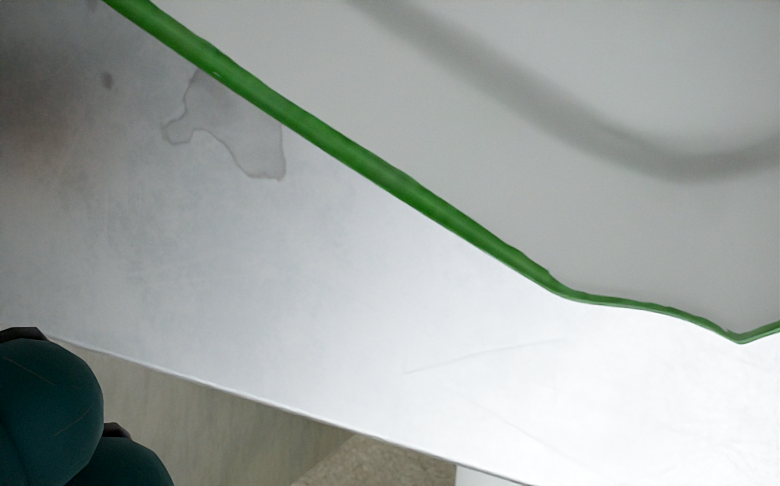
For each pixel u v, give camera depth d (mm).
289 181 422
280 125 418
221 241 438
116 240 456
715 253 354
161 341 458
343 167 413
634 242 362
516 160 373
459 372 413
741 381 377
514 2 373
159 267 451
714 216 354
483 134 376
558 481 408
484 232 376
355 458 1491
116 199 452
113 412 869
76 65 445
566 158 368
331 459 1505
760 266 349
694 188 356
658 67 361
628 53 363
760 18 346
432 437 423
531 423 407
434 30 382
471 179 377
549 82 374
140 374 887
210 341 450
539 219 371
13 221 473
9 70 457
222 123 427
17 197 469
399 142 383
